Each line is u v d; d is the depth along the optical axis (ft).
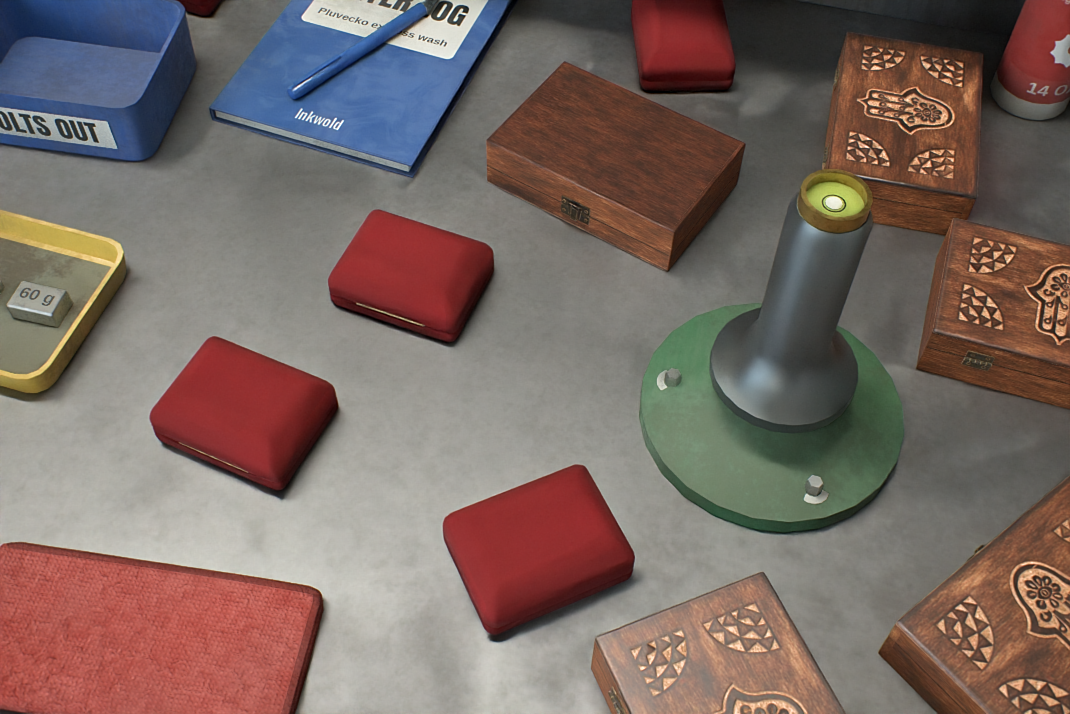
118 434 2.314
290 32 2.932
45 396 2.361
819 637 2.104
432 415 2.352
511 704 2.024
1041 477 2.299
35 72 2.873
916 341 2.479
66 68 2.883
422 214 2.655
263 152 2.754
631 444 2.323
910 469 2.303
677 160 2.586
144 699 1.980
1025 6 2.719
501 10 2.995
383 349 2.442
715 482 2.225
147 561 2.137
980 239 2.475
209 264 2.561
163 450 2.295
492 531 2.079
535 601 2.049
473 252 2.453
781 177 2.740
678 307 2.518
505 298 2.523
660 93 2.893
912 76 2.753
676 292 2.542
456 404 2.368
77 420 2.331
